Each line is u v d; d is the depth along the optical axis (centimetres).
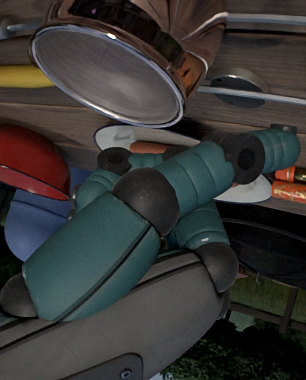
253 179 11.4
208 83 36.4
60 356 9.0
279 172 48.8
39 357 8.8
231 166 10.9
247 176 11.3
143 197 10.0
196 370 4139.7
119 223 9.6
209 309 10.9
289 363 4067.5
